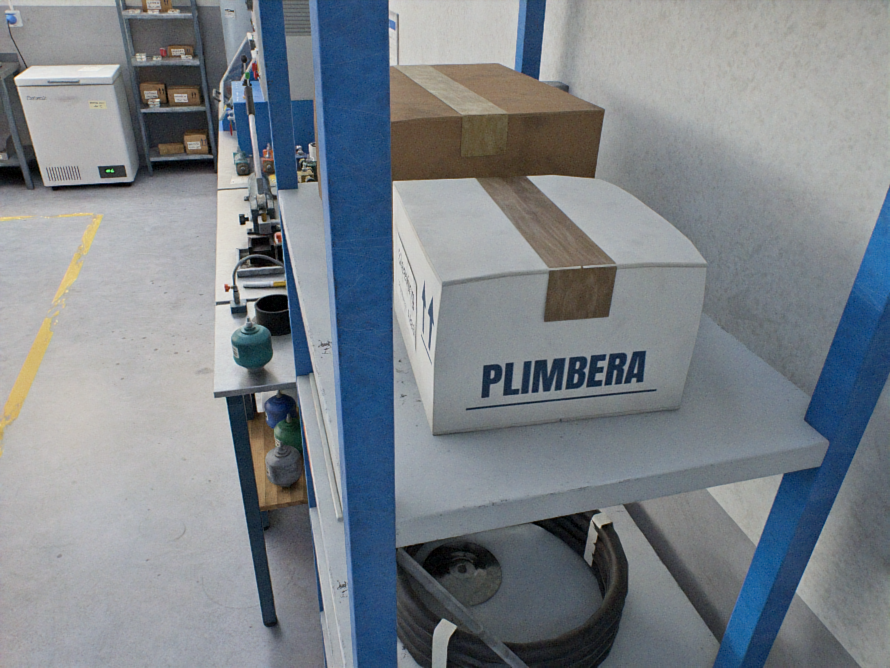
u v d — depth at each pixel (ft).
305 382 3.676
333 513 2.847
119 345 11.293
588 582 2.572
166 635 6.665
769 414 1.753
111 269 13.809
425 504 1.445
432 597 2.496
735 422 1.720
